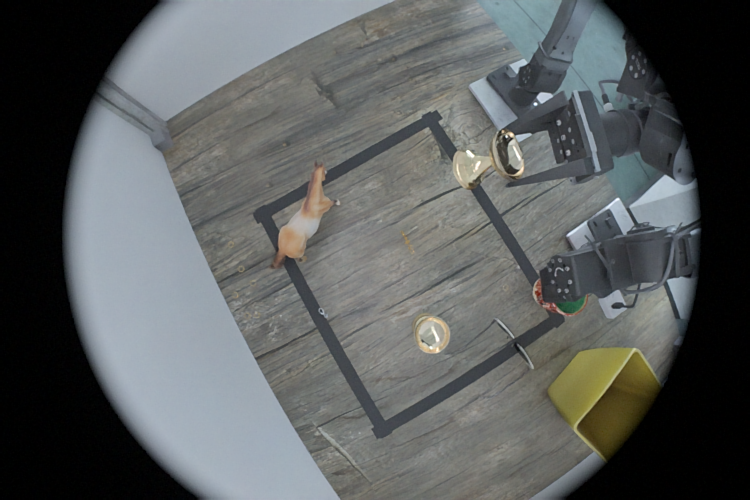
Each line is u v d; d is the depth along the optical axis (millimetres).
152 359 343
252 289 610
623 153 305
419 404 580
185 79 592
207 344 472
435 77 677
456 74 679
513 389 584
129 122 552
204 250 620
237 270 615
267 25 590
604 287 347
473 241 625
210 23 507
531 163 650
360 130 658
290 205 634
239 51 611
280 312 604
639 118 287
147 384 312
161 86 567
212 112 664
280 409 569
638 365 459
